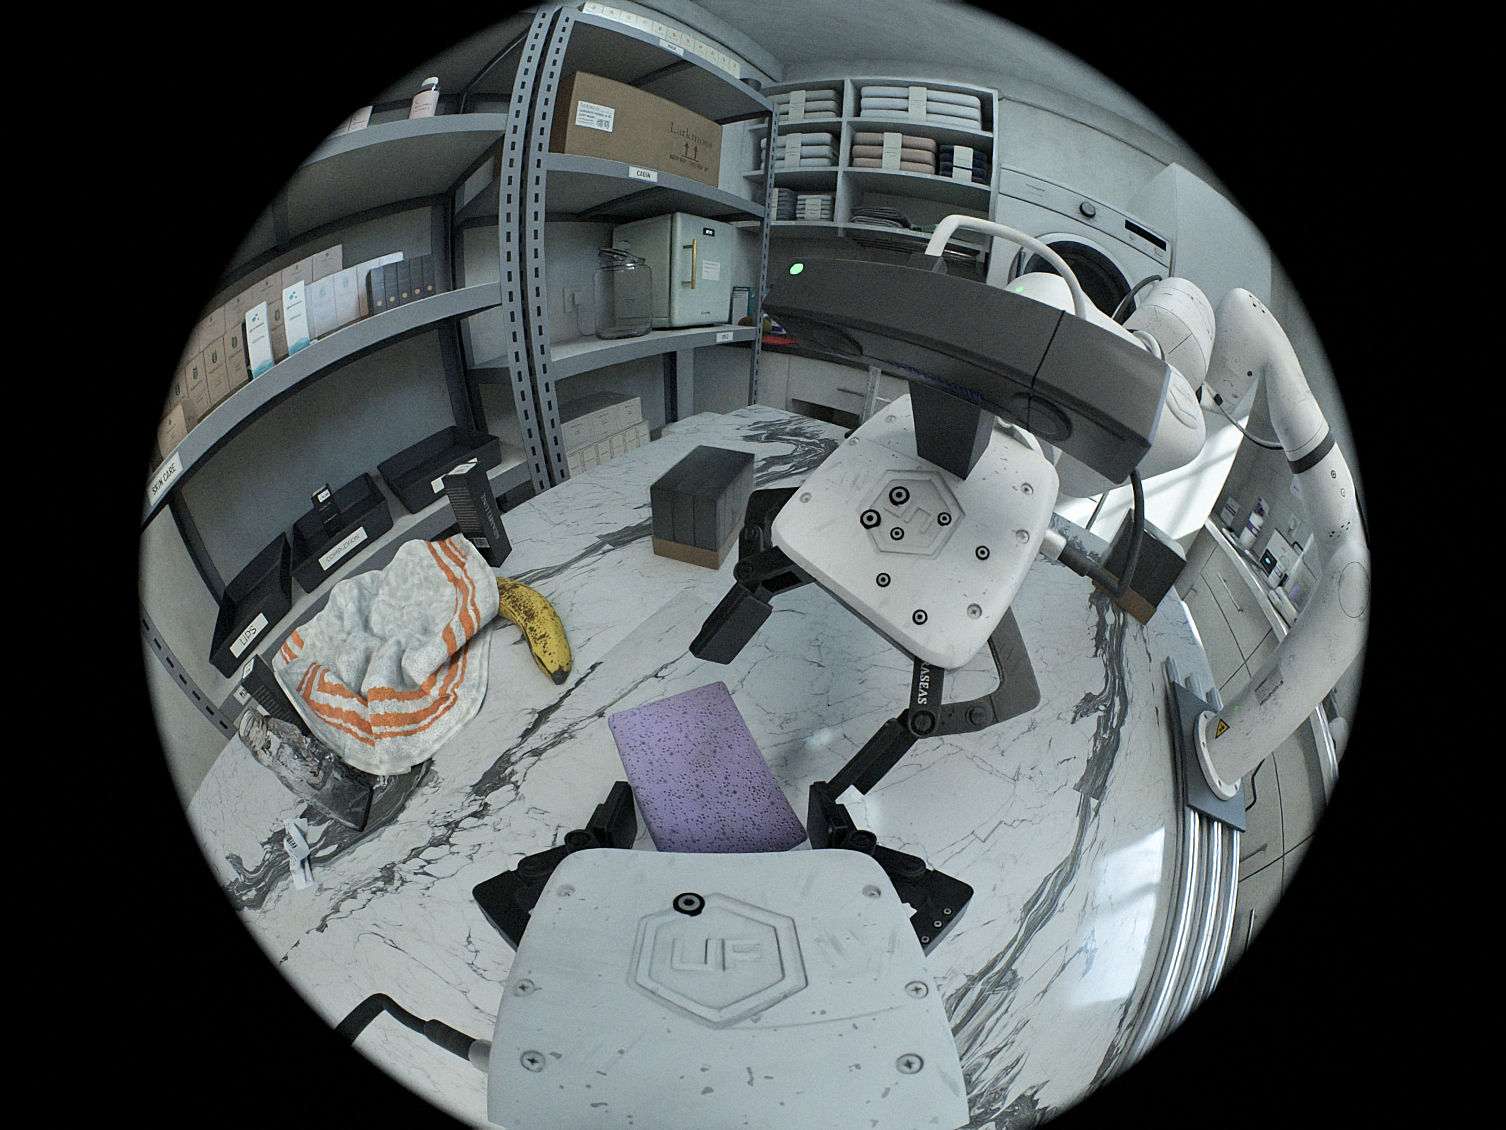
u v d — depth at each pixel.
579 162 0.335
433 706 0.236
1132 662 0.316
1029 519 0.115
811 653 0.324
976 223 0.075
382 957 0.068
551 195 0.479
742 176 1.018
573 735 0.248
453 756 0.214
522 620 0.286
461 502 0.318
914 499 0.136
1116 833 0.171
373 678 0.188
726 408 1.532
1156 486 0.745
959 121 0.486
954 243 0.879
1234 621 0.468
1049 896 0.150
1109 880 0.141
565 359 0.591
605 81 0.221
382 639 0.271
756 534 0.186
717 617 0.172
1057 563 0.463
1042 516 0.114
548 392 0.594
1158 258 0.334
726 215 0.868
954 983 0.118
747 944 0.059
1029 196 0.483
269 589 0.291
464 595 0.305
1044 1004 0.080
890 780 0.238
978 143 0.554
